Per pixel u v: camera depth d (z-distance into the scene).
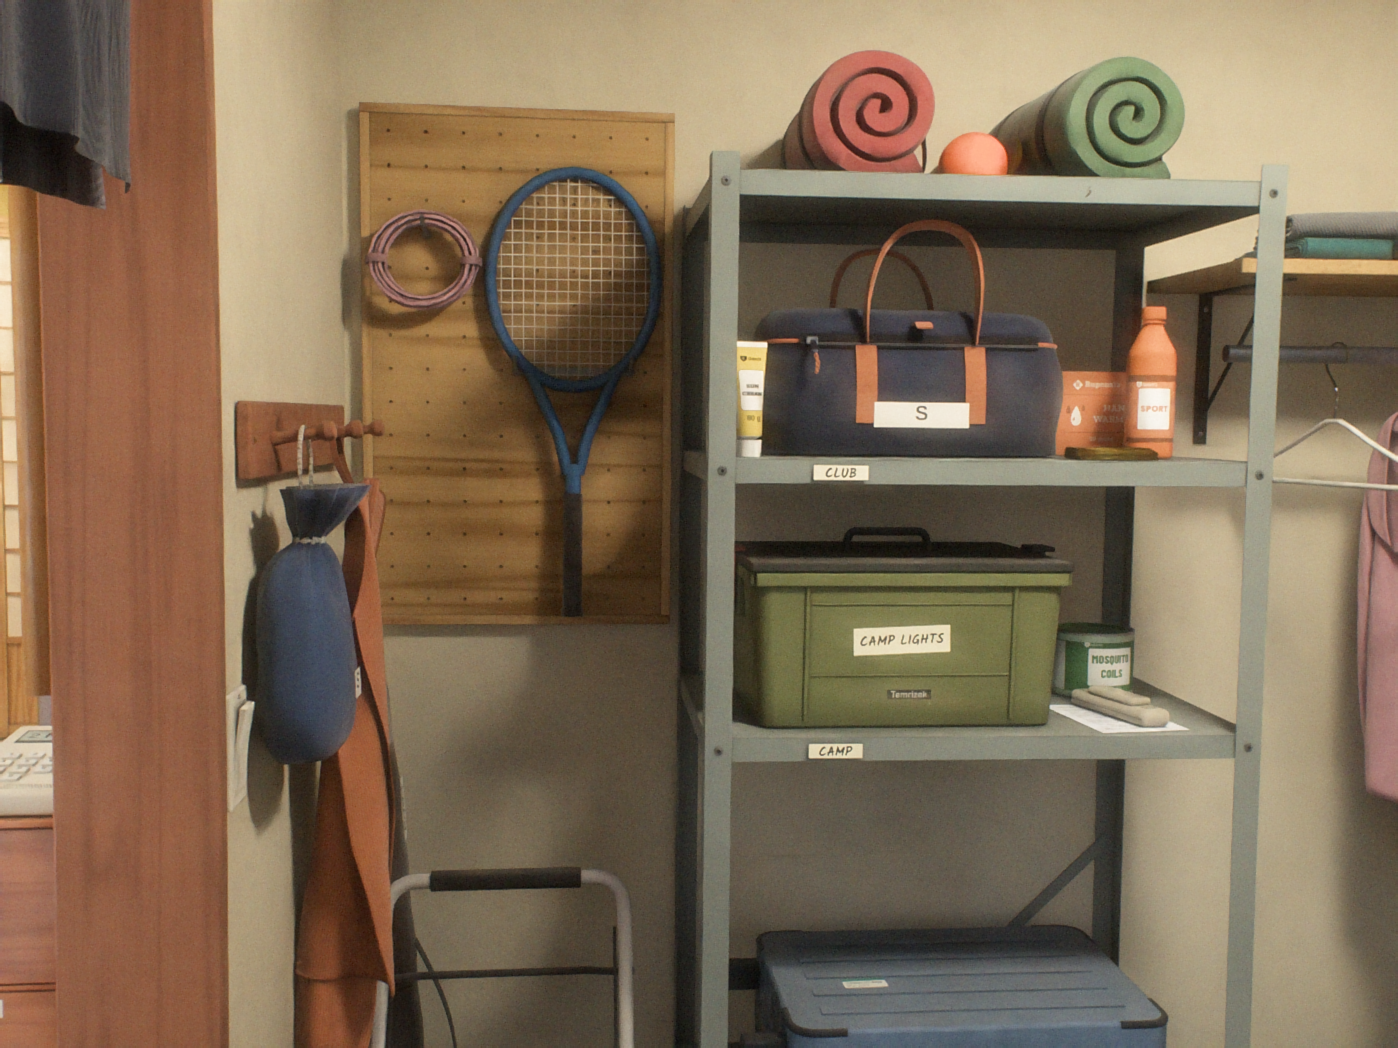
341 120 2.159
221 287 1.431
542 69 2.180
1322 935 2.417
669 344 2.207
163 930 1.399
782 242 2.229
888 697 1.867
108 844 1.387
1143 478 1.827
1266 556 1.848
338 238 2.131
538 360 2.192
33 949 1.429
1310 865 2.404
